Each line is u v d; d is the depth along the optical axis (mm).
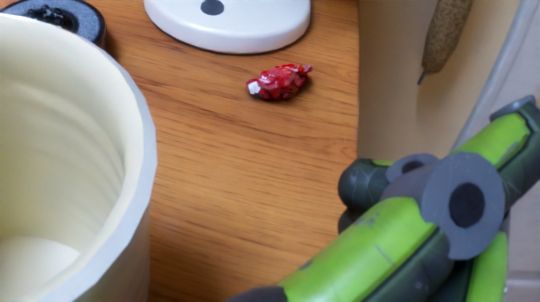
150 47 265
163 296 138
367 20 405
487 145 59
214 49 260
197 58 258
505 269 55
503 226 63
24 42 106
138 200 66
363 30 411
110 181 107
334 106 227
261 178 187
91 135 107
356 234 57
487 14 356
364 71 429
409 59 406
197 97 231
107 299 63
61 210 137
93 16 255
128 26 282
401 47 404
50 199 136
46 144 122
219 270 148
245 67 253
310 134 210
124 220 62
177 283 143
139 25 284
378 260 51
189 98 230
